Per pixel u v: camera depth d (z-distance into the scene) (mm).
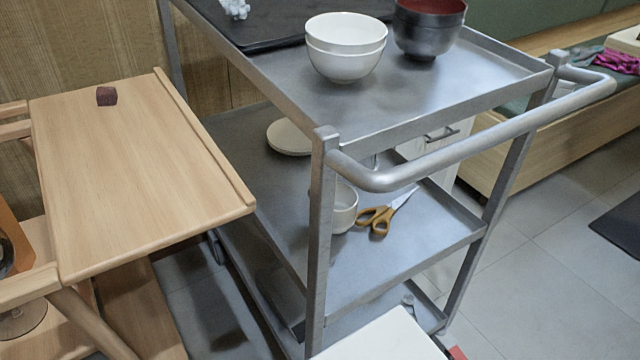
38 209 1085
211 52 1103
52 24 875
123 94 799
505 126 471
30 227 825
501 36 1621
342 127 528
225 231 1295
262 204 904
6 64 870
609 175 1839
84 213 559
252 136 1098
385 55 696
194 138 698
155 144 682
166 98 793
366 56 557
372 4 853
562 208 1669
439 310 1087
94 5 898
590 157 1938
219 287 1337
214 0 840
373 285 754
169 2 978
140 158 653
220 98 1194
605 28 2157
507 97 600
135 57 1005
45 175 615
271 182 960
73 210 563
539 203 1687
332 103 573
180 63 1074
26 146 764
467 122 1389
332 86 610
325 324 697
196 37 1059
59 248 513
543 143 1514
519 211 1648
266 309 1093
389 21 795
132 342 891
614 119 1800
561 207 1673
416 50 649
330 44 546
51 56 907
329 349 304
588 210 1664
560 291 1365
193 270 1384
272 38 705
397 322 323
